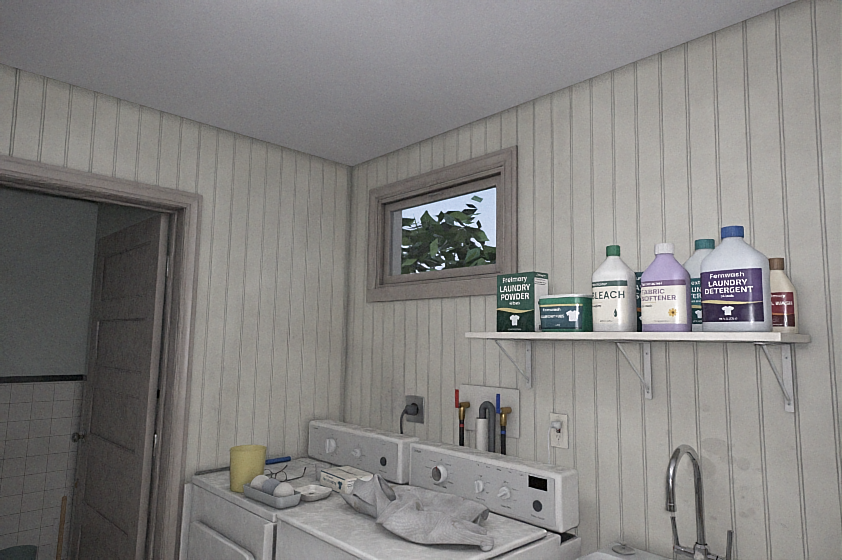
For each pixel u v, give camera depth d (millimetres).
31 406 3399
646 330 1520
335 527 1611
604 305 1609
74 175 2089
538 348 2042
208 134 2474
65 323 3545
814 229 1459
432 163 2549
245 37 1761
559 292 1997
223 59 1902
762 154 1562
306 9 1606
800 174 1493
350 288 2932
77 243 3619
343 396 2884
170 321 2381
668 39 1732
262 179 2642
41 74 2050
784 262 1501
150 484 2564
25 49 1876
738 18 1622
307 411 2730
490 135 2305
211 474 2317
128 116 2250
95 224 3697
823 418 1412
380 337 2714
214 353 2428
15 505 3319
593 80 1973
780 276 1437
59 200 3566
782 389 1431
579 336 1612
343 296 2925
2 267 3345
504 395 2127
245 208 2572
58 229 3552
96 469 2817
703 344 1630
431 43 1772
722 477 1565
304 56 1869
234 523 1990
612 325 1587
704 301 1425
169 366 2344
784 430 1469
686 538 1620
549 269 2037
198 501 2226
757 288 1336
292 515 1715
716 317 1392
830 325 1417
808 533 1416
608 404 1826
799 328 1464
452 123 2408
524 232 2134
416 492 1830
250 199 2593
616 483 1785
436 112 2297
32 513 3372
